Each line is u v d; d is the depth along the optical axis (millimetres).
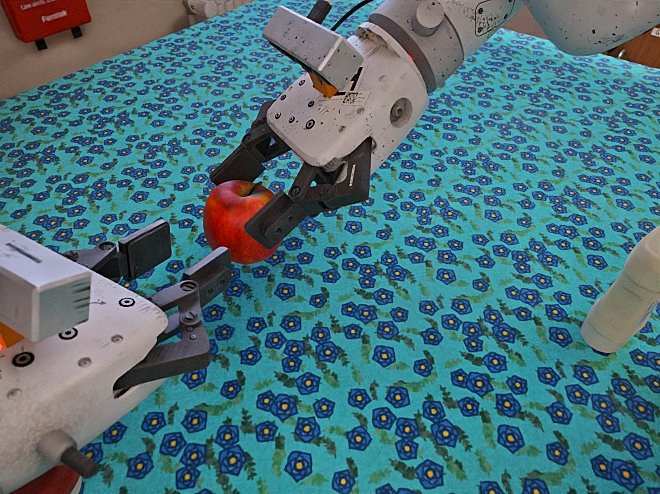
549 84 876
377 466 395
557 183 667
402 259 562
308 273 545
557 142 740
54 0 1015
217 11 1220
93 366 208
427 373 456
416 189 655
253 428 417
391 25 328
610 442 411
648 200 642
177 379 450
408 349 475
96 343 216
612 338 438
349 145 315
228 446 406
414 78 319
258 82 873
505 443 410
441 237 589
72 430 205
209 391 442
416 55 332
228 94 840
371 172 341
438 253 569
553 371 459
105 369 211
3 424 181
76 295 185
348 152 318
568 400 438
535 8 291
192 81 874
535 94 849
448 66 336
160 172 678
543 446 408
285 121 352
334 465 396
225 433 414
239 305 512
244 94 841
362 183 304
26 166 686
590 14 269
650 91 860
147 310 241
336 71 283
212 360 465
